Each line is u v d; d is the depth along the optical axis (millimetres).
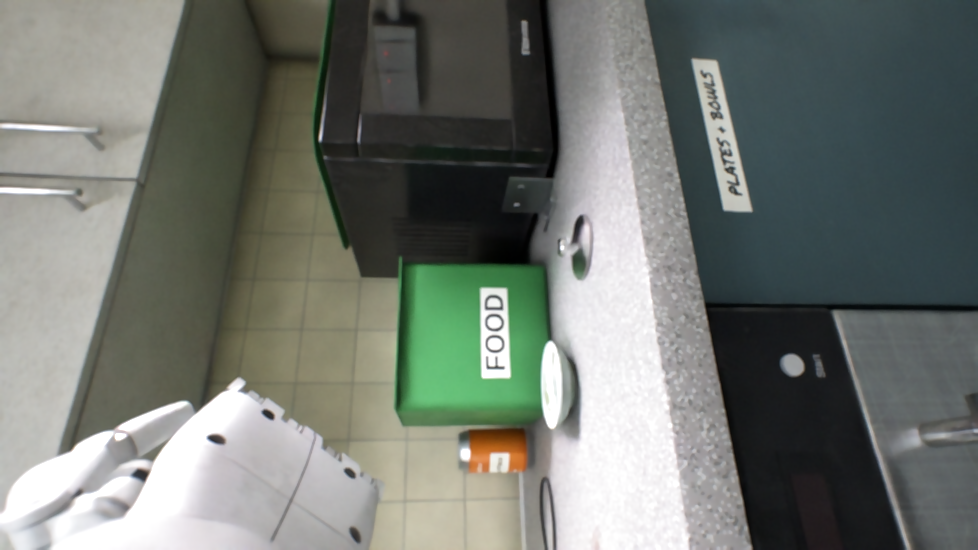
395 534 858
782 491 351
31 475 170
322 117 617
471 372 666
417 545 855
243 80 1073
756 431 366
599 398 485
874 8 579
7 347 604
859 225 462
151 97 756
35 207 673
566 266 617
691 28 539
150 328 738
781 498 349
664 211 401
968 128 520
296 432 211
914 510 359
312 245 1044
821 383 385
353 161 639
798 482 354
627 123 432
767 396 377
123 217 679
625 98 442
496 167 658
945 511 361
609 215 463
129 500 149
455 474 903
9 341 606
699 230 443
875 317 415
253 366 941
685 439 334
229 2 1000
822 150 492
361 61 655
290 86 1192
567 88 622
